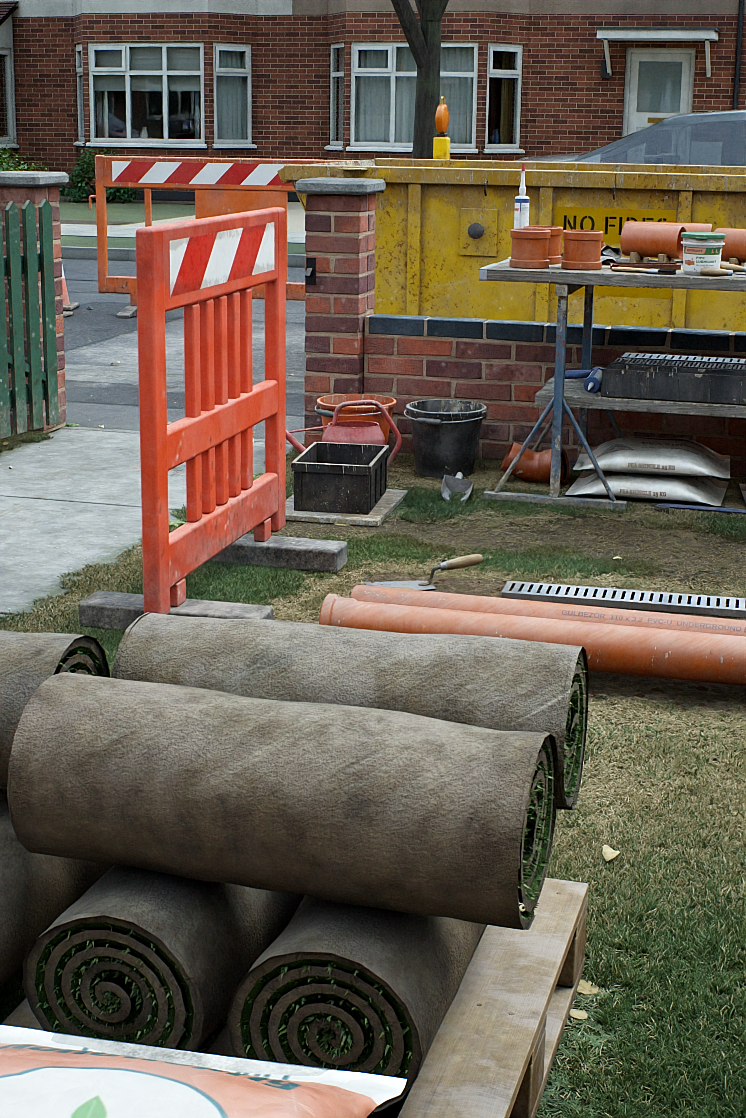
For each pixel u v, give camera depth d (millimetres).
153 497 3885
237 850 1861
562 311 5343
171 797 1869
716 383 5342
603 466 5559
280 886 1890
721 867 2833
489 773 1794
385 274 7986
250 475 4558
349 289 6133
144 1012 1918
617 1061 2268
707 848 2940
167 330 9890
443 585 4568
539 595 4416
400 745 1838
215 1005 1928
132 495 5591
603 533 5174
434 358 6171
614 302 7715
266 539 4729
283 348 4727
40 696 1965
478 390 6151
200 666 2178
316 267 6148
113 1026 1933
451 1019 2090
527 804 1797
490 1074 1970
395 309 8015
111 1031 1935
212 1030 1963
